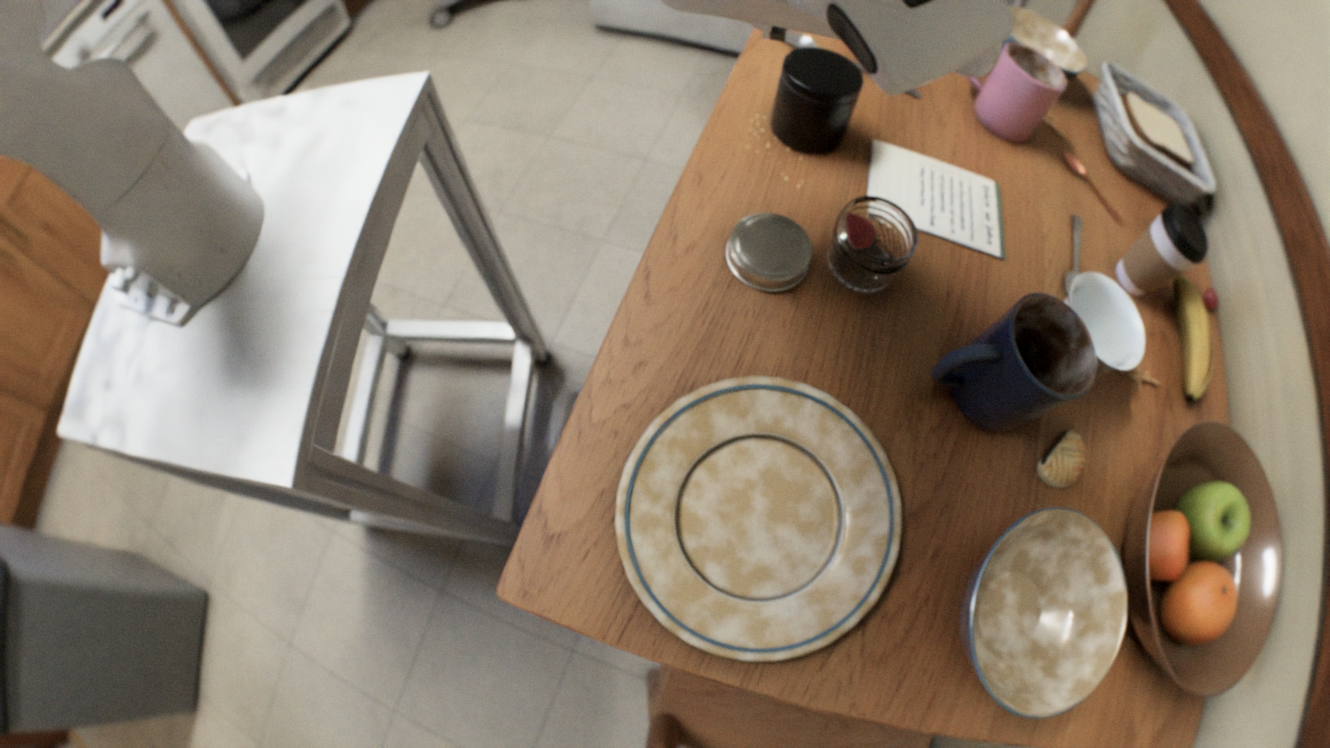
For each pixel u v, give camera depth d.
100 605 0.627
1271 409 0.322
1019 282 0.437
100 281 1.107
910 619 0.334
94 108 0.209
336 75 1.644
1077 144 0.518
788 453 0.375
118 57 0.864
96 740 0.752
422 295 1.271
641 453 0.359
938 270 0.439
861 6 0.157
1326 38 0.192
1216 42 0.403
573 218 1.352
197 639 0.904
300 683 0.918
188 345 0.376
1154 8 0.568
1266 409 0.330
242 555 1.019
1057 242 0.456
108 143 0.234
